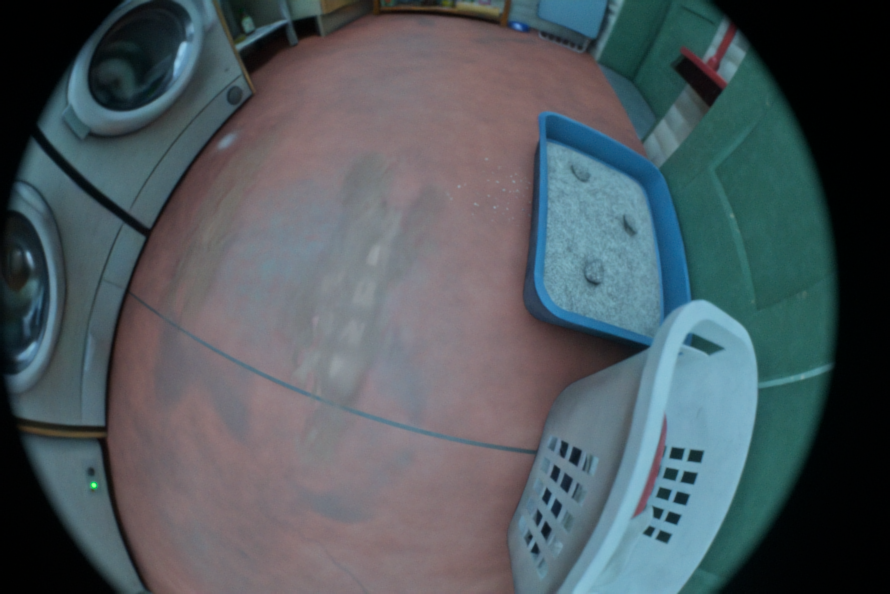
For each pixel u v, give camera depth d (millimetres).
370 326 396
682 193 323
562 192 421
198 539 253
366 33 768
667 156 443
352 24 845
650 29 362
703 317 135
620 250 388
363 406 364
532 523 236
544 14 673
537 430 351
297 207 460
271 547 278
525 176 483
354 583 263
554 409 338
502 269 424
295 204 462
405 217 450
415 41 713
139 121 246
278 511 305
